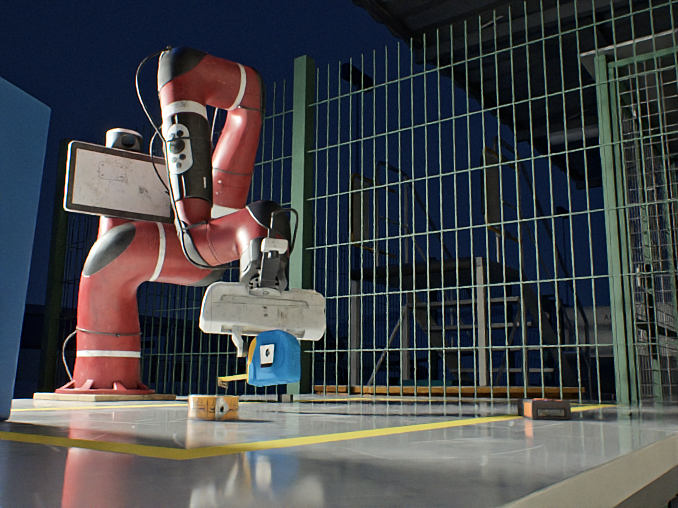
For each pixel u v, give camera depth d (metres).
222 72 1.396
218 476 0.340
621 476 0.442
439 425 0.737
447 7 4.418
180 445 0.494
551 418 0.850
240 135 1.474
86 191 1.498
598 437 0.595
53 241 3.659
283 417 0.868
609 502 0.409
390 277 5.126
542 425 0.752
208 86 1.377
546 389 3.005
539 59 5.106
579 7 4.170
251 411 1.019
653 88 2.616
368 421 0.801
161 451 0.449
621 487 0.439
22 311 0.753
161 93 1.347
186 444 0.502
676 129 3.038
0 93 0.721
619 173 2.262
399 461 0.410
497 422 0.800
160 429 0.645
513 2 4.382
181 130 1.285
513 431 0.660
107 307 1.442
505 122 6.309
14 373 0.740
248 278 1.122
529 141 6.672
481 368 4.445
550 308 10.297
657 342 1.855
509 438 0.579
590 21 4.431
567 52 4.995
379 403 1.414
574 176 7.797
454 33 4.715
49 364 3.535
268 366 0.996
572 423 0.790
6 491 0.288
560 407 0.852
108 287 1.436
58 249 3.645
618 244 2.220
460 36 4.643
